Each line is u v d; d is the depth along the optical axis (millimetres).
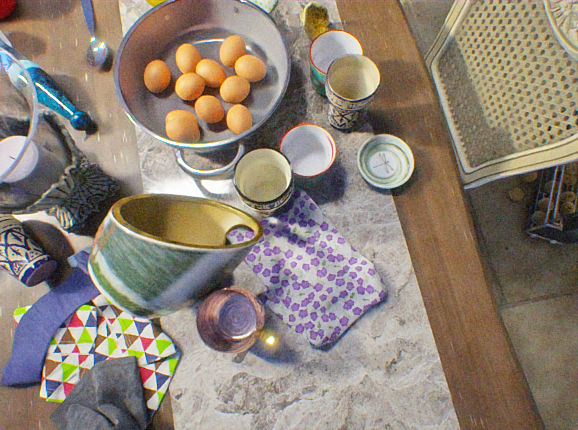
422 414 532
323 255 574
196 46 675
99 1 706
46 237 602
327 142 566
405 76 659
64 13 700
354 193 609
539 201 1312
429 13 1568
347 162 621
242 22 644
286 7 694
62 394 540
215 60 668
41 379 544
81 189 577
